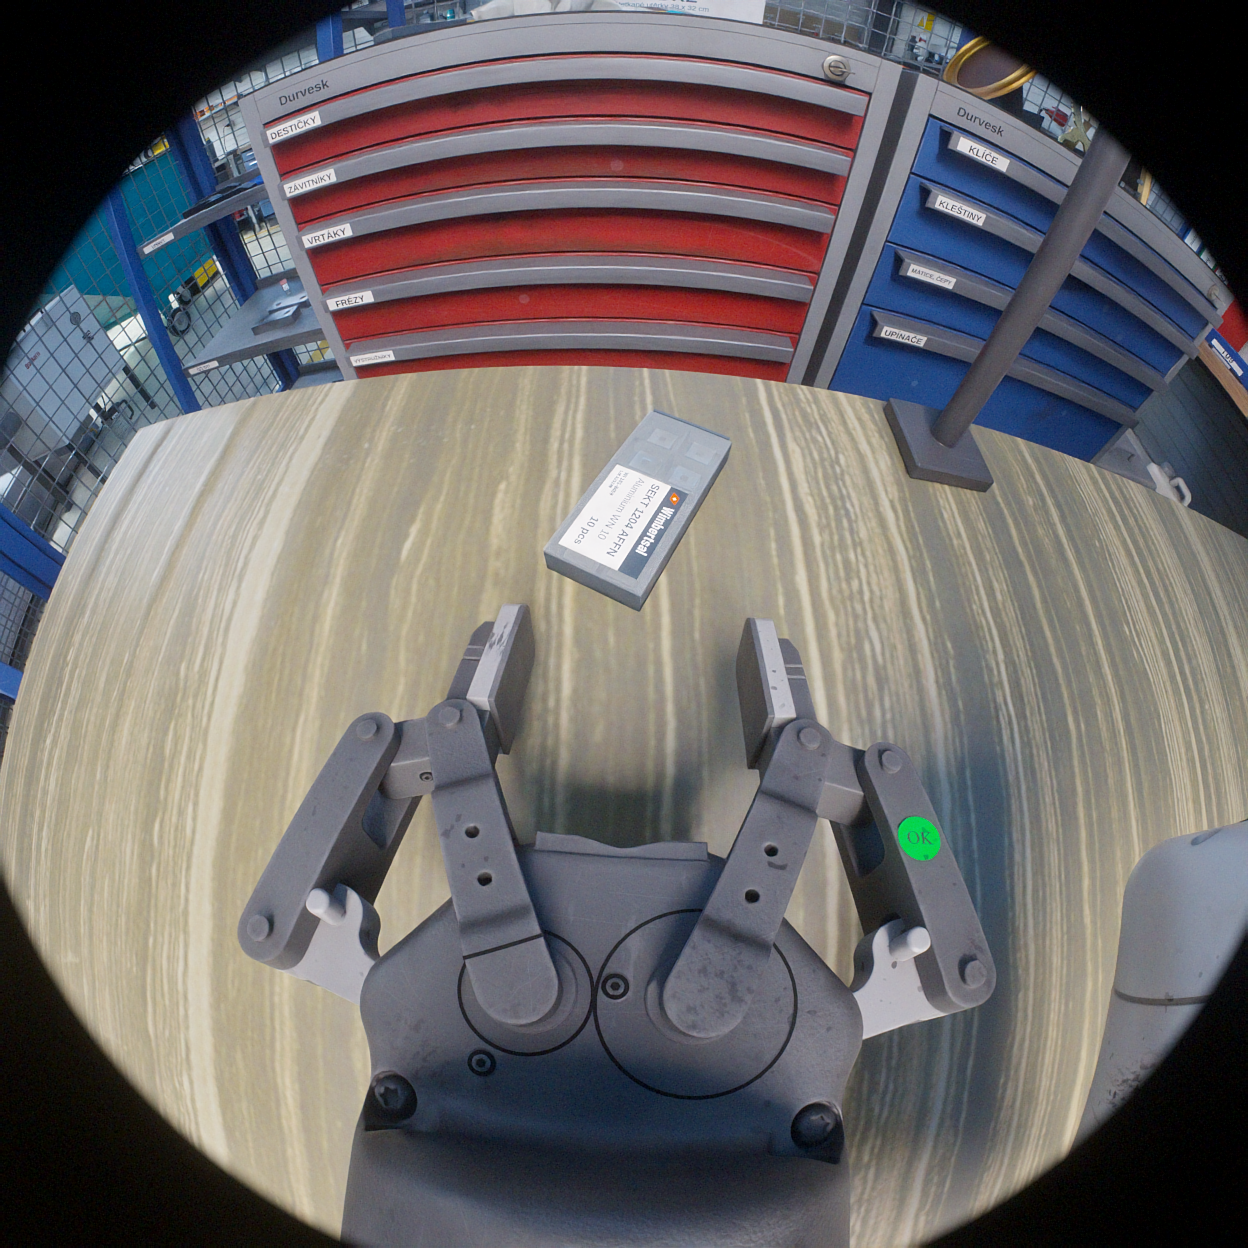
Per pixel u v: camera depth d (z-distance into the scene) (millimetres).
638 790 165
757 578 204
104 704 158
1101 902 139
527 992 52
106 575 191
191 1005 107
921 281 435
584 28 217
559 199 381
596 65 243
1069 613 207
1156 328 355
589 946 65
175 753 154
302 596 191
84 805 134
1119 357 431
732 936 61
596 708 177
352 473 222
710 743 173
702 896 72
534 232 442
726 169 367
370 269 453
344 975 60
